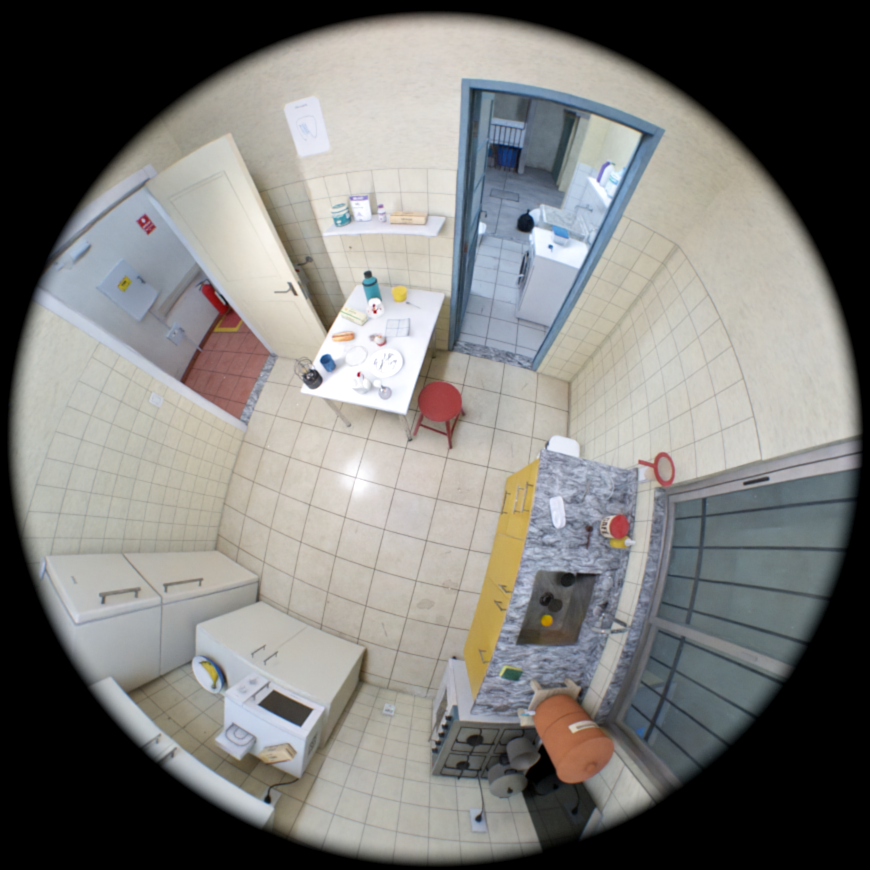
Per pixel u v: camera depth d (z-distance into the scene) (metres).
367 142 0.678
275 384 2.307
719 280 0.515
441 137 0.640
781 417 0.318
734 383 0.503
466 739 0.739
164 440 1.202
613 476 1.142
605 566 1.009
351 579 1.797
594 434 1.663
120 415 0.809
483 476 2.036
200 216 0.723
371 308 1.543
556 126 3.196
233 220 0.795
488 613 1.305
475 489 2.007
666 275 0.856
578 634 0.945
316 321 1.688
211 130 0.452
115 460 0.798
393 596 1.762
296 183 0.878
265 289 1.381
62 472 0.468
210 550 1.739
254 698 0.628
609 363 1.557
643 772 0.268
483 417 2.180
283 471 2.049
